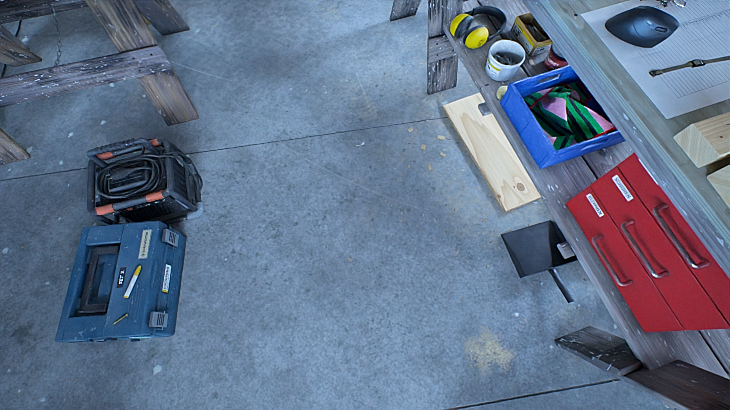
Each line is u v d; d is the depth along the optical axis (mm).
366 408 1215
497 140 1606
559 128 1230
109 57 1404
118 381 1263
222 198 1539
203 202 1534
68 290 1187
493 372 1250
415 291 1366
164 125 1698
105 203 1287
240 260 1429
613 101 706
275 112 1715
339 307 1348
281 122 1691
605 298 1039
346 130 1665
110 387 1256
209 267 1420
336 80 1785
